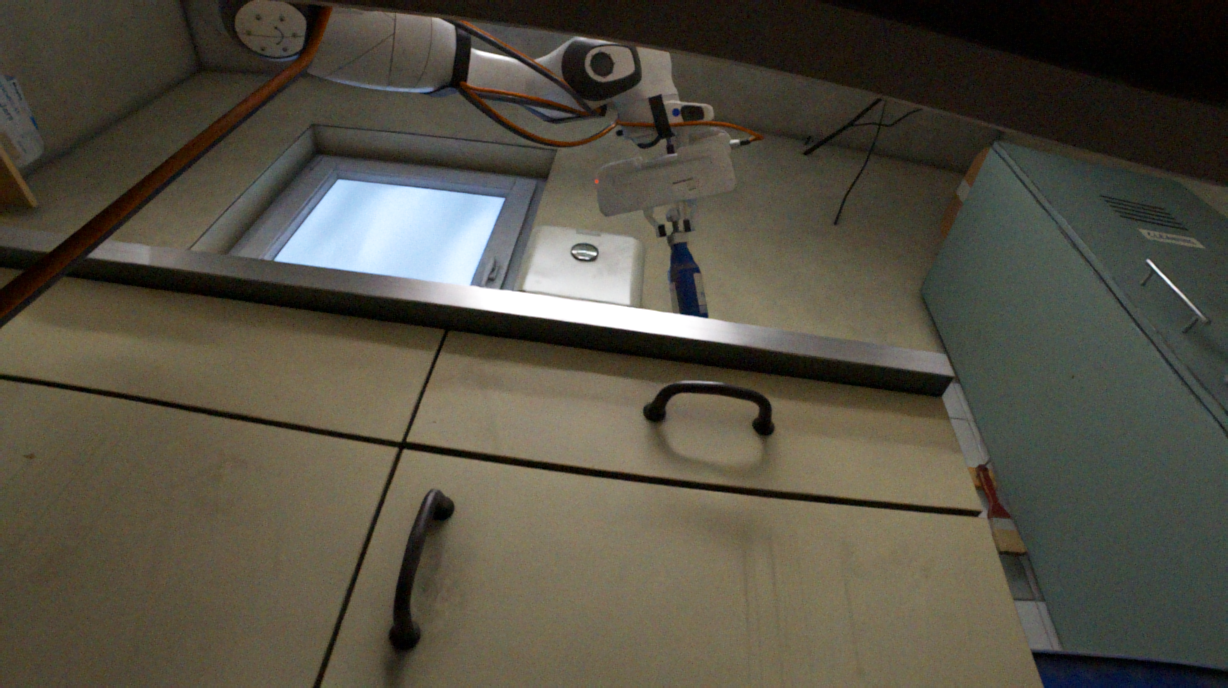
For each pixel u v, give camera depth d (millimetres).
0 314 147
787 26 218
